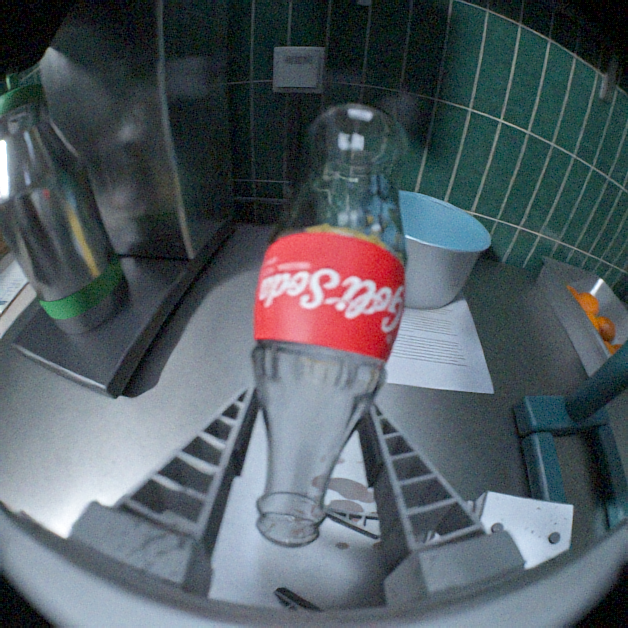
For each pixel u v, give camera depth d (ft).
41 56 0.296
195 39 0.682
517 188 1.324
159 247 1.203
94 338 0.858
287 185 1.618
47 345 0.797
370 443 0.246
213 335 1.091
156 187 0.969
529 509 0.250
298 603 0.277
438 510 0.164
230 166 1.425
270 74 1.117
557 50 0.613
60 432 0.674
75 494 0.537
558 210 1.323
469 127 1.154
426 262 1.041
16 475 0.489
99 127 0.752
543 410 0.770
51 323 0.884
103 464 0.642
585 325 1.053
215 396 0.892
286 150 1.451
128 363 0.840
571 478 0.629
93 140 0.793
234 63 1.068
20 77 0.794
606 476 0.556
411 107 1.156
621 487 0.471
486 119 1.089
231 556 0.525
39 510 0.444
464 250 0.954
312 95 1.193
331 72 1.083
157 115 0.741
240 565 0.509
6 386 0.726
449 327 1.206
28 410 0.689
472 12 0.654
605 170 0.982
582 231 1.354
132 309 0.988
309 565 0.526
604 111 0.722
